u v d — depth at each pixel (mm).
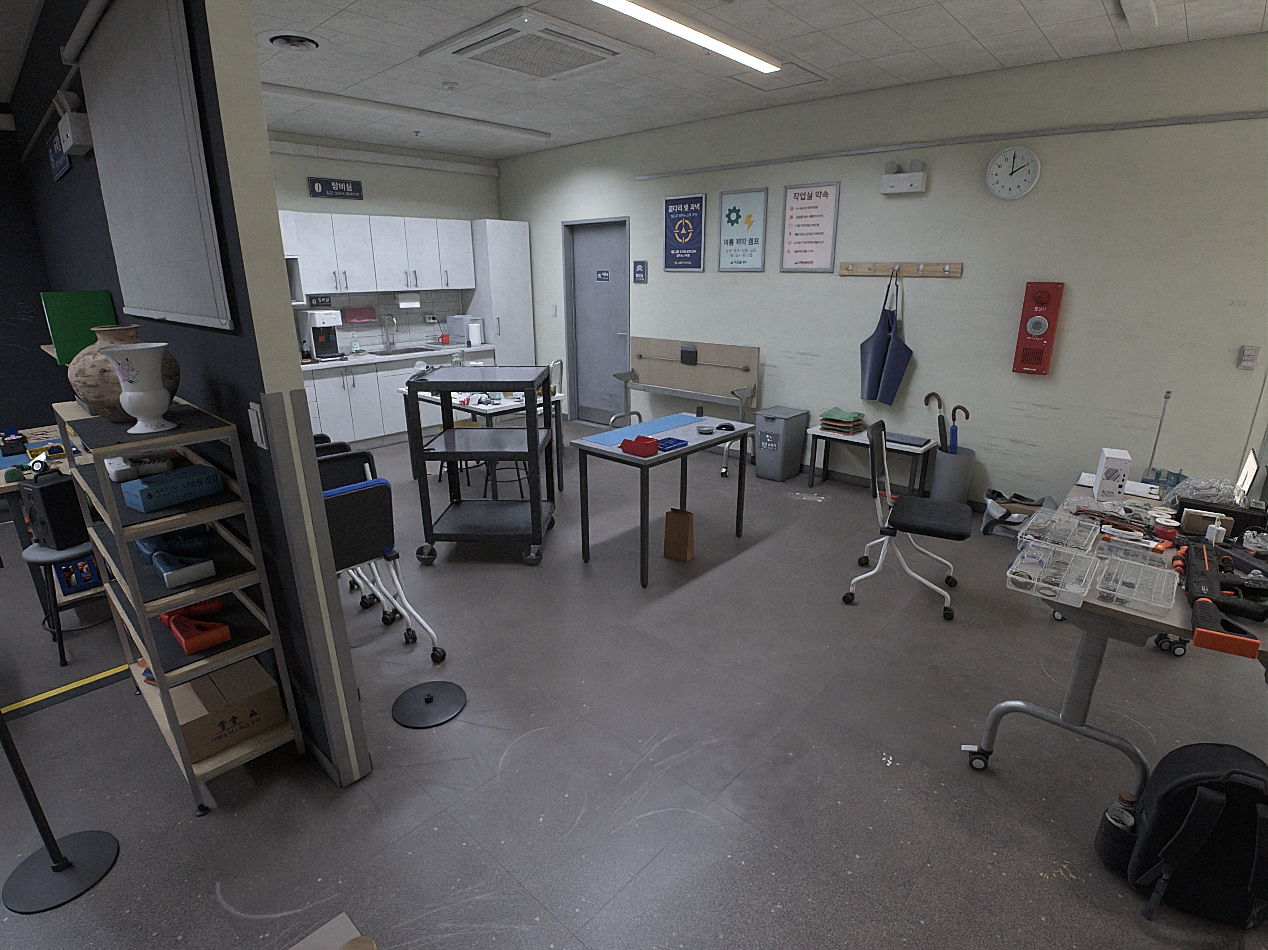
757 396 5211
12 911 1565
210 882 1684
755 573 3511
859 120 4297
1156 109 3245
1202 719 2298
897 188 4174
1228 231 3171
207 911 1602
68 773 2046
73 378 1698
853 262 4551
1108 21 2889
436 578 3454
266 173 1509
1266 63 2910
